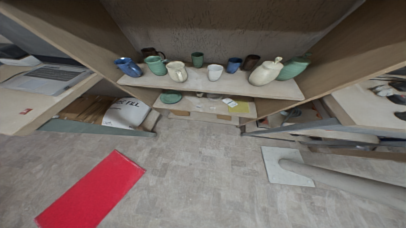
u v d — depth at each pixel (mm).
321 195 789
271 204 761
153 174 887
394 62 204
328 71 320
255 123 1064
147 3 344
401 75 400
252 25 366
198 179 861
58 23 265
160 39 468
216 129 1144
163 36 452
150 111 1143
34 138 1103
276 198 782
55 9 256
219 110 750
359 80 253
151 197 793
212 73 383
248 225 698
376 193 405
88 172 898
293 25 351
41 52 389
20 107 320
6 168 928
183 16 367
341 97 331
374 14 244
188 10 348
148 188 828
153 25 412
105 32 375
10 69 460
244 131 1125
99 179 860
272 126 645
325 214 726
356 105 310
